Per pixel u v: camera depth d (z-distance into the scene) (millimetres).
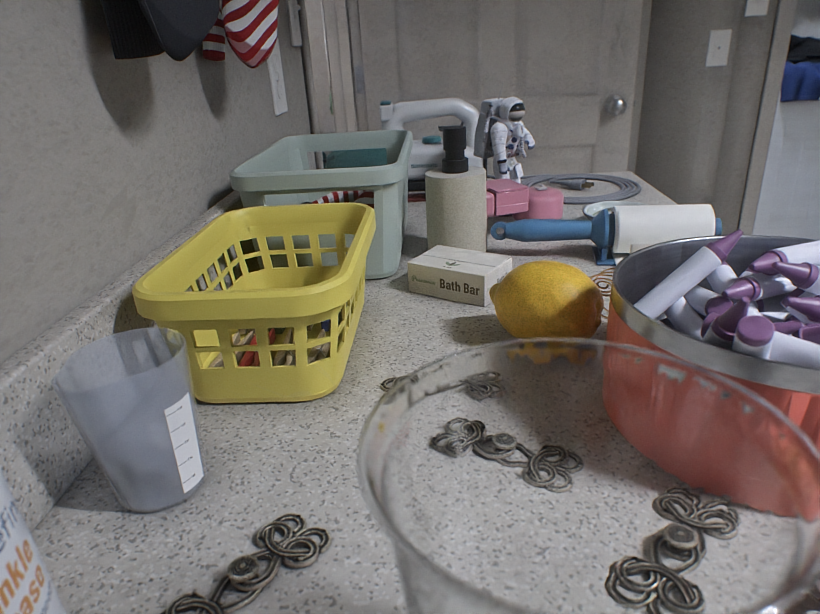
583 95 1977
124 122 502
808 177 3052
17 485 333
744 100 2106
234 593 298
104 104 473
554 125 2022
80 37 444
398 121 996
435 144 1010
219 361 485
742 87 2089
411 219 897
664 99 2120
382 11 1925
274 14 653
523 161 2085
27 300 379
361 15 1936
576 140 2036
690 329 390
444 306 599
